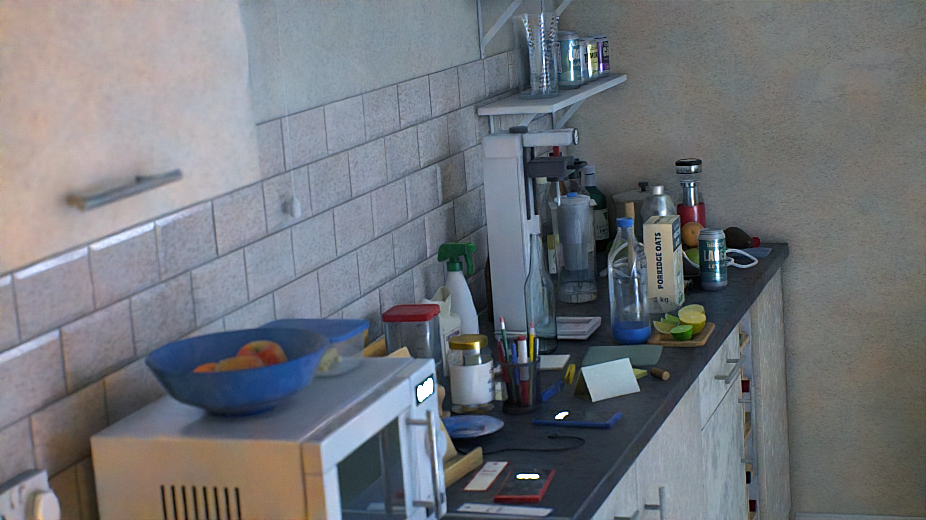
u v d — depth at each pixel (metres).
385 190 3.661
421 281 3.855
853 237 4.795
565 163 3.839
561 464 3.004
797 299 4.878
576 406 3.360
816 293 4.858
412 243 3.805
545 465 3.006
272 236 3.141
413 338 3.803
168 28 2.092
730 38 4.794
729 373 4.100
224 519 2.365
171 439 2.368
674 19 4.833
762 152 4.828
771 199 4.846
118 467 2.402
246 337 2.598
